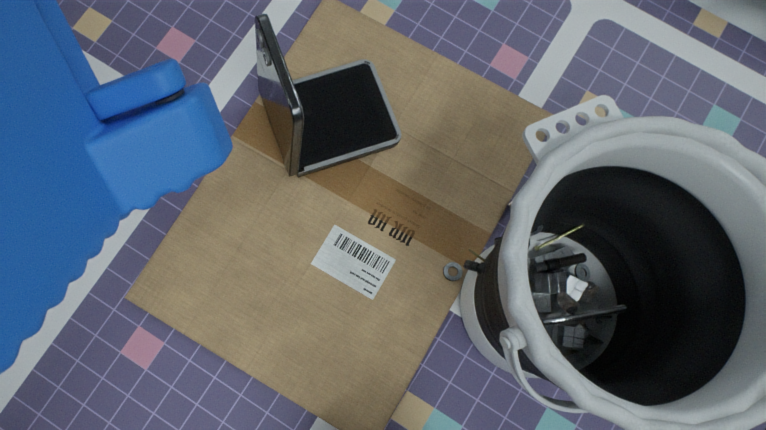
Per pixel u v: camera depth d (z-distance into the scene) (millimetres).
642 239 456
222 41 584
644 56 581
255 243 539
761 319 375
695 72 578
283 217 544
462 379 518
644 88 574
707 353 403
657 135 369
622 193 432
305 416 512
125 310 530
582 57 581
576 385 329
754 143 563
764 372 348
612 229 472
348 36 581
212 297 528
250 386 517
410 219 543
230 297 529
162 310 526
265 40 432
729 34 586
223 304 527
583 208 461
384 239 539
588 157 368
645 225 443
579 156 365
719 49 583
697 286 424
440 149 557
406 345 520
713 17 590
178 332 526
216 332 522
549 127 376
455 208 545
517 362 355
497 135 560
